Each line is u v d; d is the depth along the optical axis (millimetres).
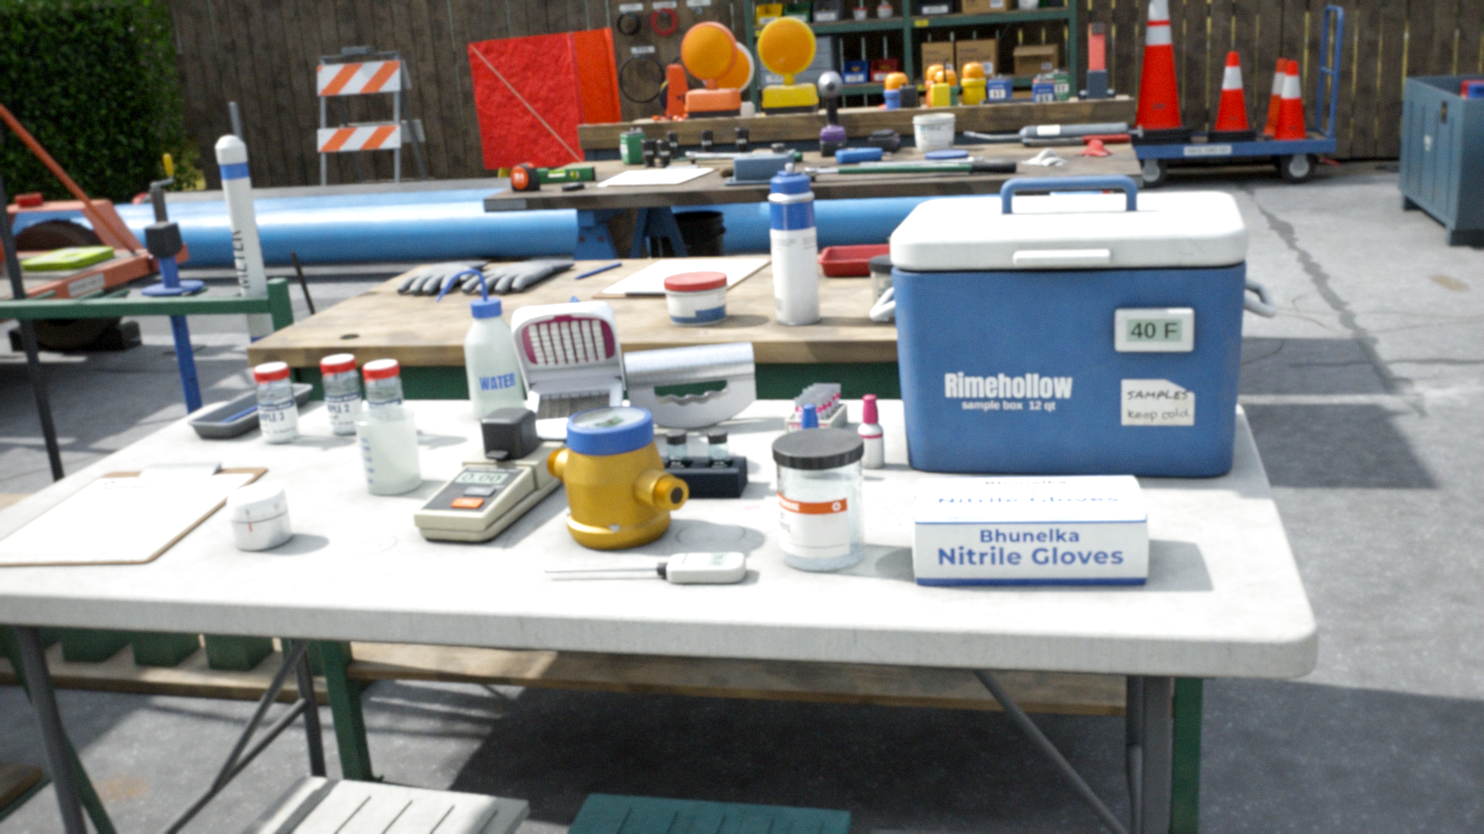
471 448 1841
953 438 1602
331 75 9517
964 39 9101
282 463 1836
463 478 1590
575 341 1733
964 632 1239
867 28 8587
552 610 1334
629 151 4441
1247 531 1396
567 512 1502
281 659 2951
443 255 7209
